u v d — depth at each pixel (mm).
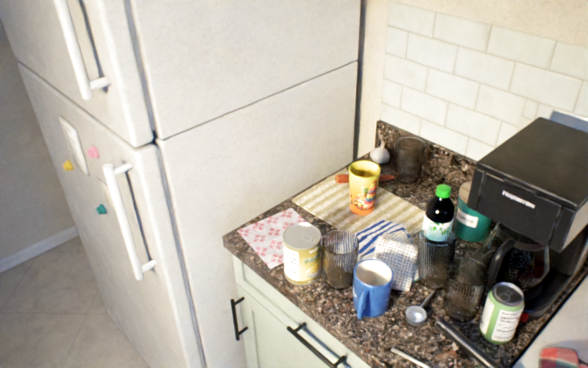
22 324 2213
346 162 1644
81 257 2555
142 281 1492
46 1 1094
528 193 885
